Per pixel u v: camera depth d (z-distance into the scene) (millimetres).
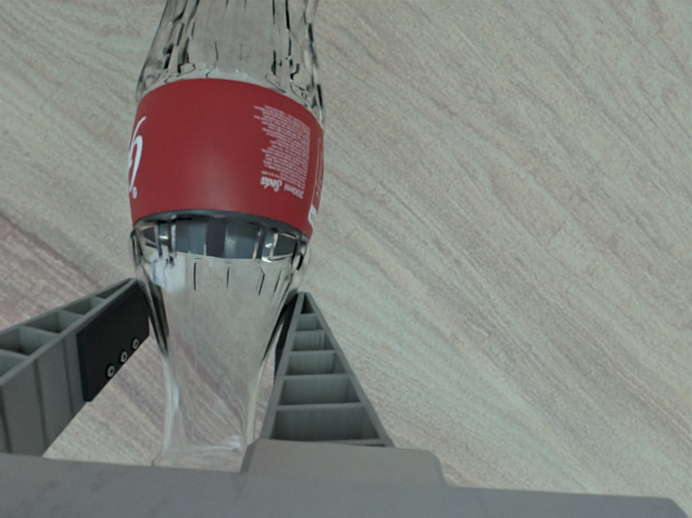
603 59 238
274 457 60
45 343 92
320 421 77
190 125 103
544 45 236
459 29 233
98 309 105
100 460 216
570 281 234
